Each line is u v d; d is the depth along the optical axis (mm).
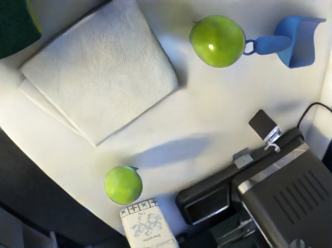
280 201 449
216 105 387
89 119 292
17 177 1462
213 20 230
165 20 258
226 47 228
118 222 516
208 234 660
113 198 335
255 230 475
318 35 375
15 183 1488
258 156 520
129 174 342
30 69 217
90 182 388
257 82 391
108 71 261
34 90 237
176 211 591
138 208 476
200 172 505
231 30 225
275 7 299
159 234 433
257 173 506
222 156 499
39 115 268
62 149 318
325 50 414
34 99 244
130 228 444
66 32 210
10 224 1448
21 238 1491
